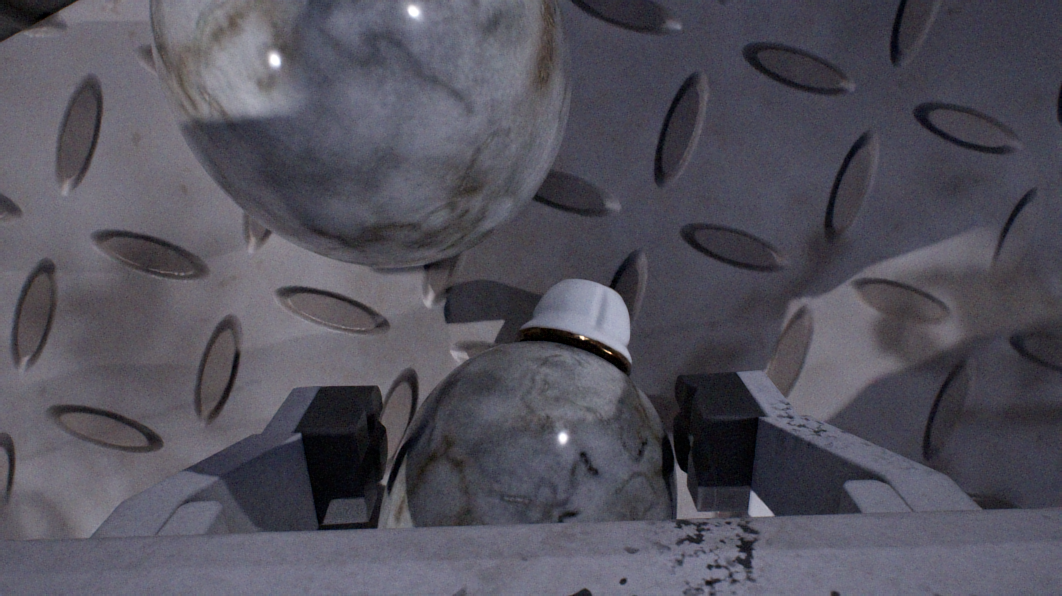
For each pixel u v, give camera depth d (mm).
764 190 139
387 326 139
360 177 58
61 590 55
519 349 110
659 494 99
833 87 137
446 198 66
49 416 139
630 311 141
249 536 61
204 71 53
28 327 137
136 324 137
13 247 135
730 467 96
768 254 141
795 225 140
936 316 143
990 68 138
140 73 132
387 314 139
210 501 77
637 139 137
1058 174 141
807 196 139
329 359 140
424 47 52
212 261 136
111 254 136
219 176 66
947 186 140
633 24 134
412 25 51
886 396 145
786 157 138
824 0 135
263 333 139
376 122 54
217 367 139
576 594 52
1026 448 148
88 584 55
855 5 135
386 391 141
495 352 112
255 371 140
